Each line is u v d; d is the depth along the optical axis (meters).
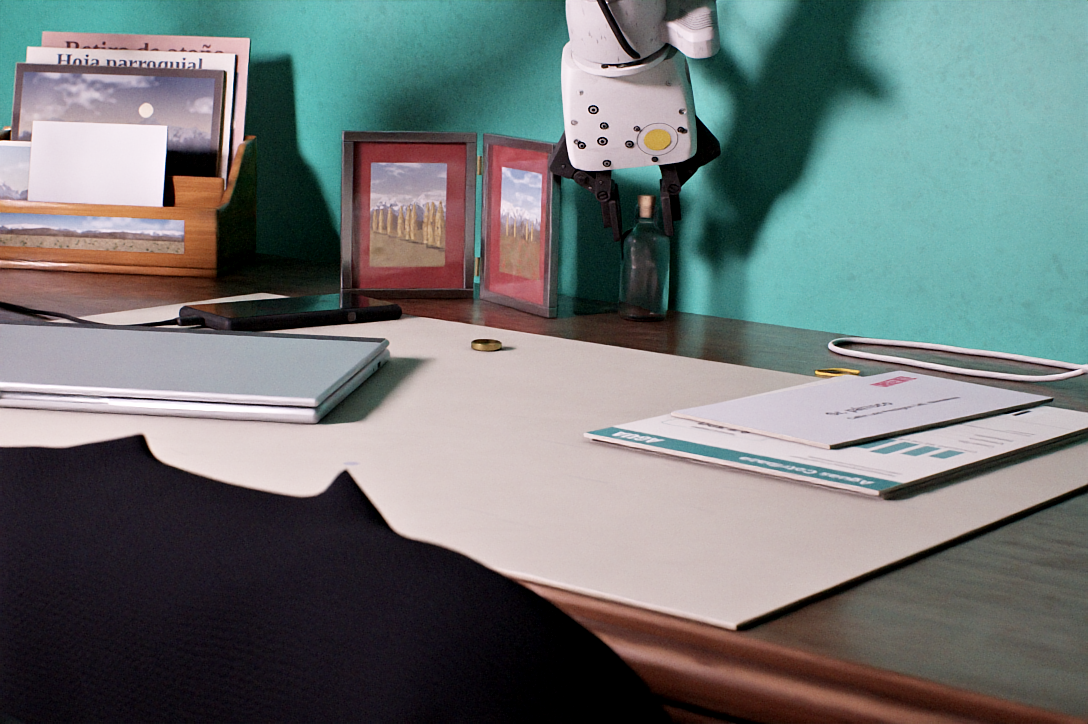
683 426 1.277
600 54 1.591
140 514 0.823
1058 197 1.599
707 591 0.950
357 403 1.347
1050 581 0.994
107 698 0.816
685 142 1.656
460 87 1.940
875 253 1.700
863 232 1.704
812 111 1.719
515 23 1.892
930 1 1.644
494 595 0.724
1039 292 1.618
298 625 0.750
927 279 1.674
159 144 1.932
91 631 0.811
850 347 1.631
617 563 0.992
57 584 0.820
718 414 1.300
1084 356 1.602
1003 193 1.626
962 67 1.634
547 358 1.528
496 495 1.116
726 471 1.187
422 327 1.648
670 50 1.619
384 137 1.782
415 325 1.656
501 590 0.728
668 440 1.236
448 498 1.107
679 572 0.980
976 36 1.624
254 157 2.009
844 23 1.692
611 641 0.924
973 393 1.394
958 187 1.648
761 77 1.744
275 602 0.759
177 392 1.285
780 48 1.730
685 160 1.672
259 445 1.218
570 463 1.196
